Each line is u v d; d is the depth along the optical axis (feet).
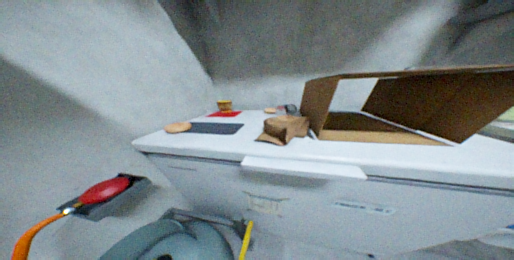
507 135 0.992
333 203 1.101
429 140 0.939
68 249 0.915
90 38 0.933
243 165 0.828
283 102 2.466
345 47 1.773
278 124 1.036
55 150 0.828
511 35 1.422
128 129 1.209
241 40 1.970
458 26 1.458
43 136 0.782
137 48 1.226
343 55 1.832
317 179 0.940
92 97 0.967
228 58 2.171
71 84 0.868
